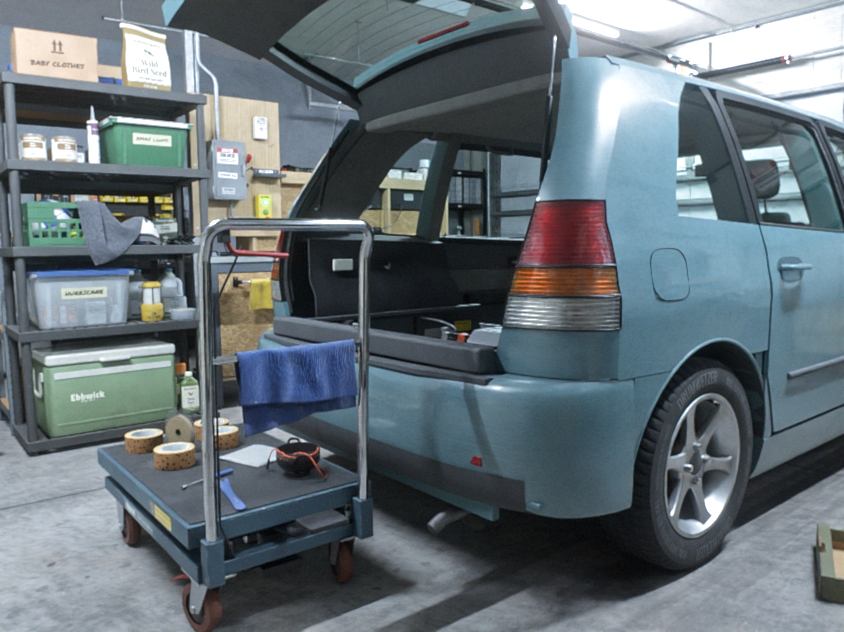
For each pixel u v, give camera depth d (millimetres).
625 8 5210
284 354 1568
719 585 1822
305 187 2676
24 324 2989
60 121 3826
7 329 3236
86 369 3176
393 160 2941
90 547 2110
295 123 6942
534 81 1989
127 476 1883
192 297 4208
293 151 6952
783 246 2099
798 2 5067
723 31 5707
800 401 2234
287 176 4078
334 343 1659
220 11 2204
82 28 5467
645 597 1769
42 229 3044
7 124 2897
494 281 3519
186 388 3532
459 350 1737
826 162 2553
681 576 1878
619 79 1799
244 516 1603
